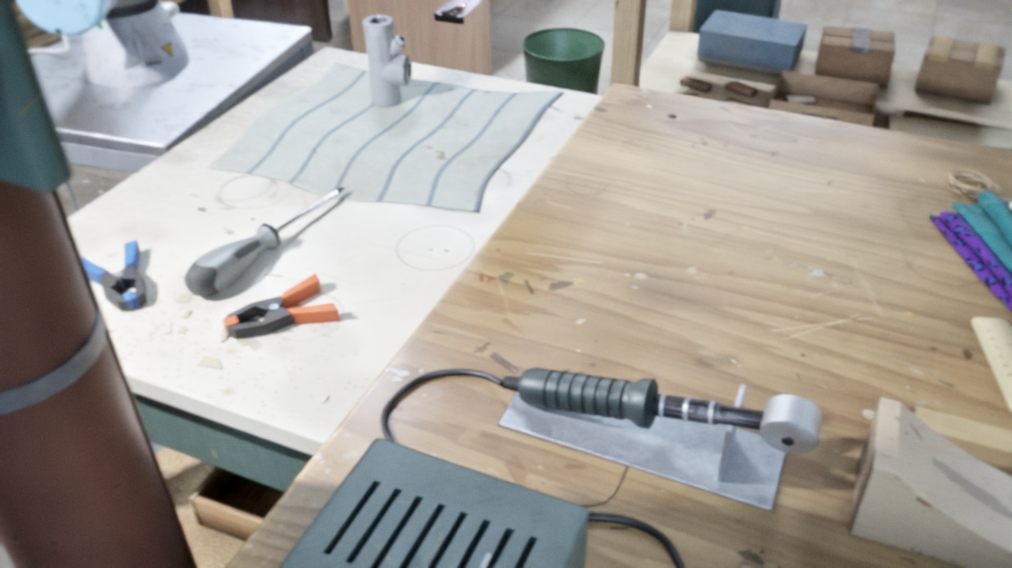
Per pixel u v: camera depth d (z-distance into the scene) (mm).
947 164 885
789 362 658
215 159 947
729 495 557
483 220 849
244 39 1224
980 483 528
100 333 457
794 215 814
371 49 998
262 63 1159
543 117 1017
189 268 745
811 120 962
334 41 3204
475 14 2826
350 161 939
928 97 2382
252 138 981
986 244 757
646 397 567
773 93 2274
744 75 2503
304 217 856
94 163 1036
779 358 661
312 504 558
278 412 650
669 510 552
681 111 982
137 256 798
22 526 473
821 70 2451
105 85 1109
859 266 751
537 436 599
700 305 712
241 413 650
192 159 948
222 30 1250
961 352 665
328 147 964
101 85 1110
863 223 803
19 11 2212
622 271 749
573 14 3391
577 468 579
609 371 652
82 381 447
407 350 672
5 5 234
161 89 1100
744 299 717
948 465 527
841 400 626
